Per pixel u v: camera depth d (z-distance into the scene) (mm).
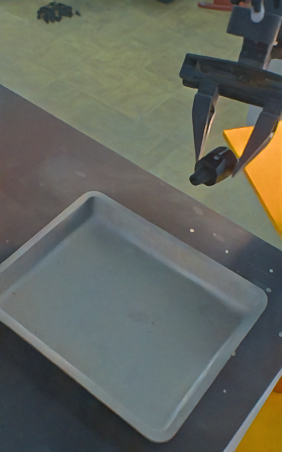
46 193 700
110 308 583
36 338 517
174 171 1947
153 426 500
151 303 588
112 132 2083
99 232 654
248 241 655
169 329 568
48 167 733
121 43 2514
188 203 695
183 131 2099
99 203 650
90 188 709
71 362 540
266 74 529
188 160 1988
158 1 2792
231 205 1842
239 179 1928
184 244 599
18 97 836
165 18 2680
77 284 602
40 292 594
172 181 1912
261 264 633
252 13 444
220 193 1879
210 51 2488
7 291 590
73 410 512
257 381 536
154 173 1937
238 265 631
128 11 2717
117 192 705
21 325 566
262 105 568
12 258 580
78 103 2200
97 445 491
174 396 519
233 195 1872
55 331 563
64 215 623
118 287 601
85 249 636
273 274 623
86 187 710
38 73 2335
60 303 585
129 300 590
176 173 1940
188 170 1952
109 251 635
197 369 538
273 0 543
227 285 582
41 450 487
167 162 1978
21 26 2593
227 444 495
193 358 546
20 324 567
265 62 531
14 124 792
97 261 624
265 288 610
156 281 608
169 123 2130
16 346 554
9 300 586
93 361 541
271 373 542
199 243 651
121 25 2624
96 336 560
